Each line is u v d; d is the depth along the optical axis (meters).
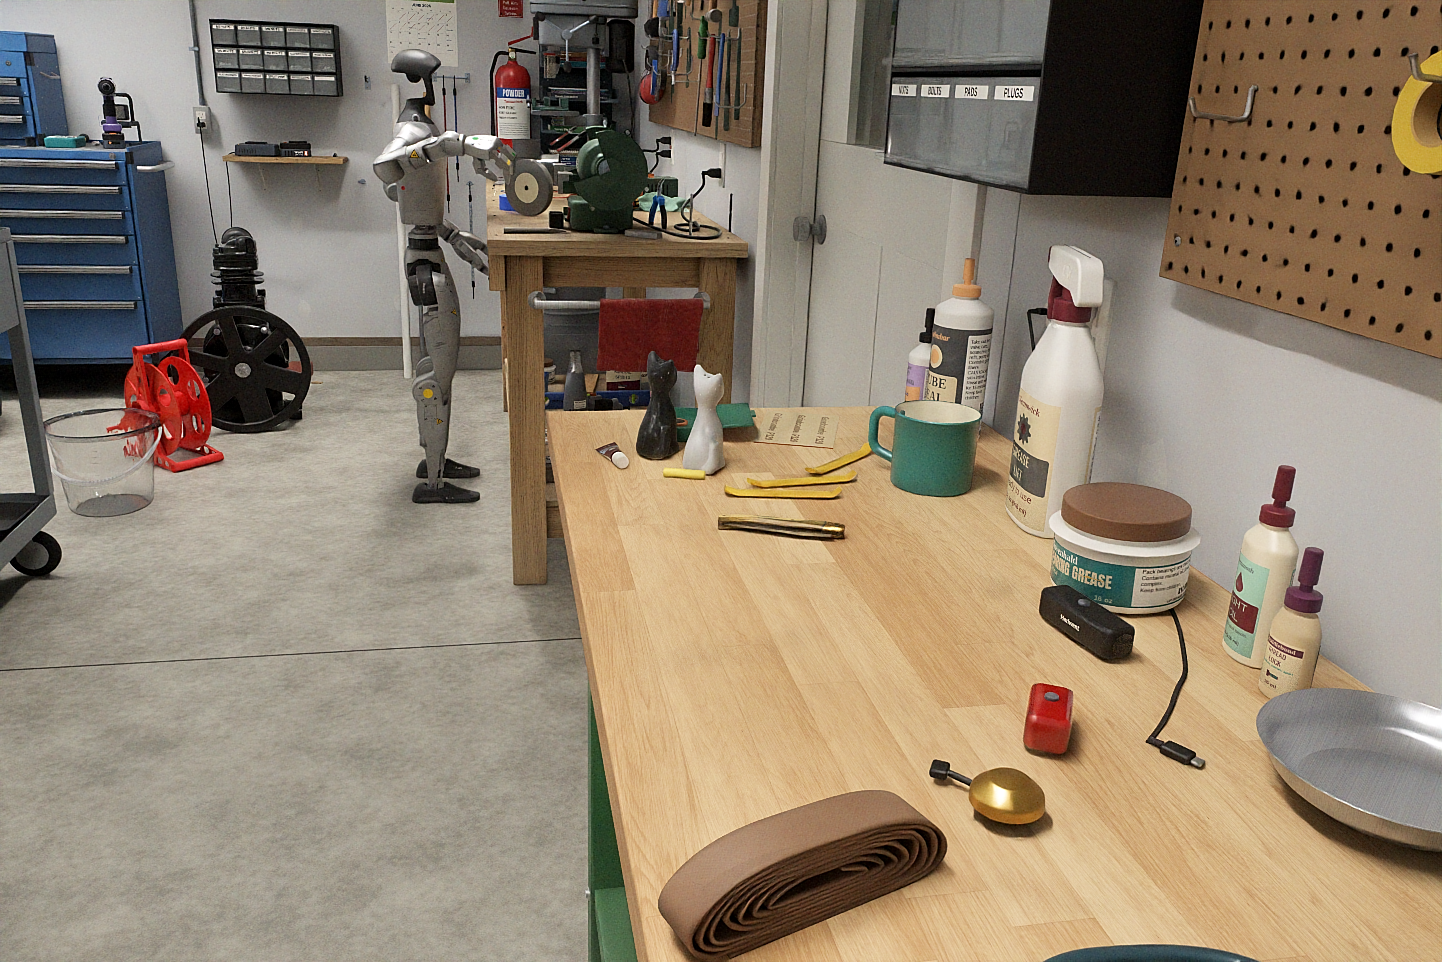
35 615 2.704
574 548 1.005
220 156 4.668
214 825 1.979
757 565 0.983
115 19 4.437
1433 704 0.786
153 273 4.435
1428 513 0.786
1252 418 0.965
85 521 3.270
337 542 3.192
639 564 0.976
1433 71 0.675
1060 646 0.858
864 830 0.560
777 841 0.547
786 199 2.564
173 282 4.711
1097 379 1.022
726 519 1.055
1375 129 0.790
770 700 0.767
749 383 2.859
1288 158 0.877
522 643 2.661
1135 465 1.144
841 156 2.375
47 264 4.624
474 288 5.040
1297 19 0.862
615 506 1.108
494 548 3.193
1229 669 0.833
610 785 0.704
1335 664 0.877
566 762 2.202
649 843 0.617
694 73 3.346
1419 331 0.758
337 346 4.997
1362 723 0.727
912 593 0.940
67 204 4.188
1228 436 0.997
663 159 4.146
